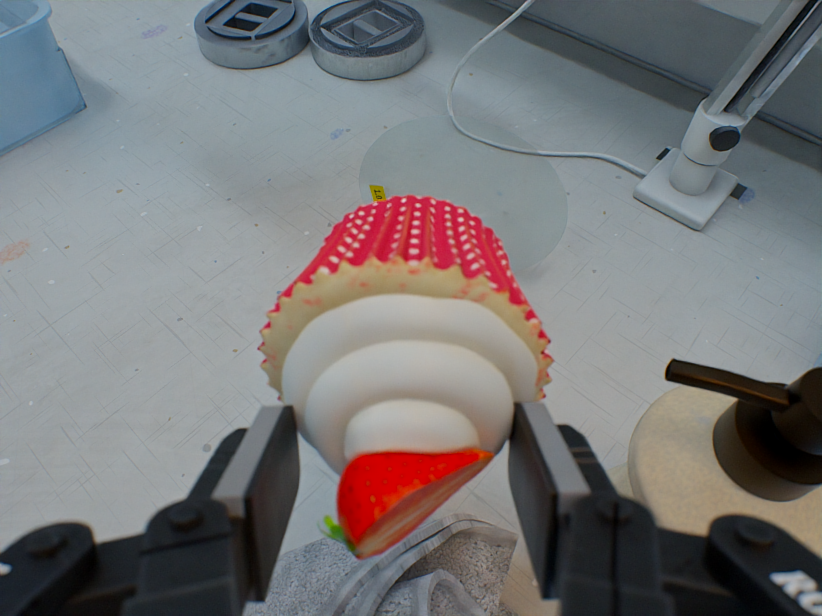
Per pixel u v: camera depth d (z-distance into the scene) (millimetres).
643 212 416
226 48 514
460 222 139
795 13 305
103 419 328
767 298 370
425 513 118
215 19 540
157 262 396
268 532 103
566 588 64
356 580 217
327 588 221
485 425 118
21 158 464
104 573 81
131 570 82
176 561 76
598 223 411
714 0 384
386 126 478
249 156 459
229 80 521
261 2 557
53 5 613
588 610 61
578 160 450
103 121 490
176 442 320
